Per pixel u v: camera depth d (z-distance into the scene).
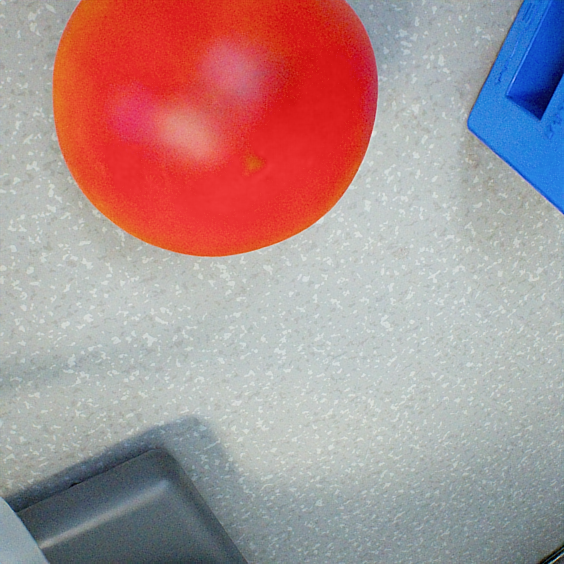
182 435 0.228
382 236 0.213
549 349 0.260
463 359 0.249
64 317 0.195
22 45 0.157
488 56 0.194
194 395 0.222
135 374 0.211
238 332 0.215
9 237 0.179
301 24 0.127
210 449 0.235
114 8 0.129
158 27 0.124
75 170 0.141
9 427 0.208
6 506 0.222
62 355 0.201
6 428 0.207
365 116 0.140
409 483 0.274
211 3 0.124
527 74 0.187
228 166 0.127
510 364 0.258
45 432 0.212
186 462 0.235
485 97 0.195
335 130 0.134
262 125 0.126
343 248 0.211
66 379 0.205
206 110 0.124
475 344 0.247
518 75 0.187
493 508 0.301
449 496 0.287
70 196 0.179
